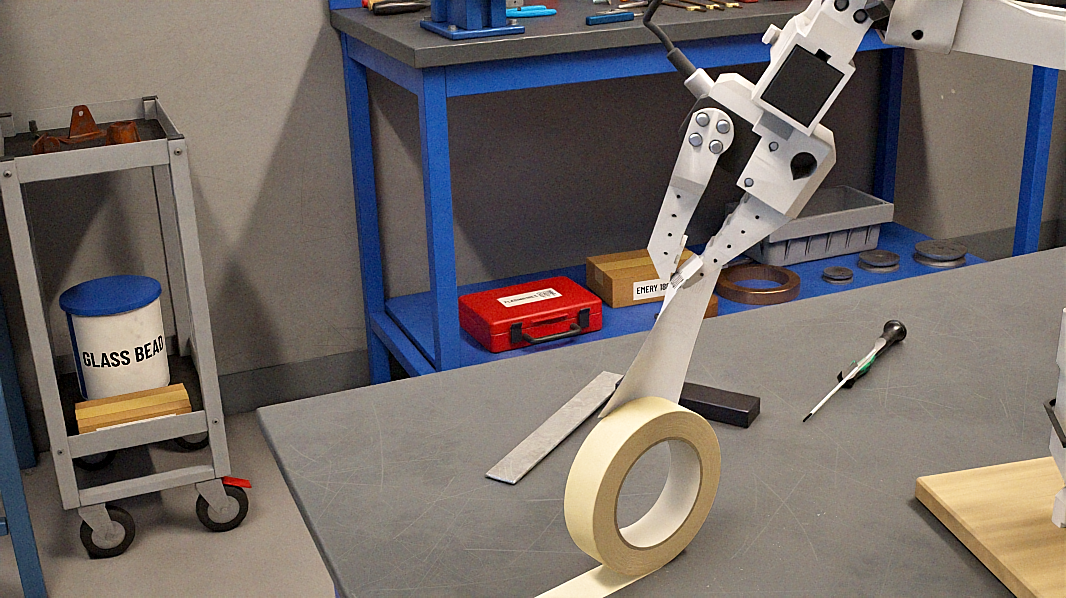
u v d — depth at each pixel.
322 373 2.789
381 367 2.791
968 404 0.776
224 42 2.467
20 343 2.501
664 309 0.576
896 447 0.726
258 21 2.480
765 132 0.550
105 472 2.500
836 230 2.890
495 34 2.102
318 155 2.623
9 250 2.432
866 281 2.784
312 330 2.751
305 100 2.572
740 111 0.554
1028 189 2.716
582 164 2.883
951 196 3.374
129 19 2.379
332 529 0.660
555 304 2.519
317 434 0.766
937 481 0.661
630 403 0.596
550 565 0.622
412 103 2.668
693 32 2.213
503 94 2.746
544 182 2.859
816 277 2.818
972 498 0.643
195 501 2.380
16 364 2.512
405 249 2.776
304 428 0.775
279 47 2.514
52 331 2.519
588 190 2.913
